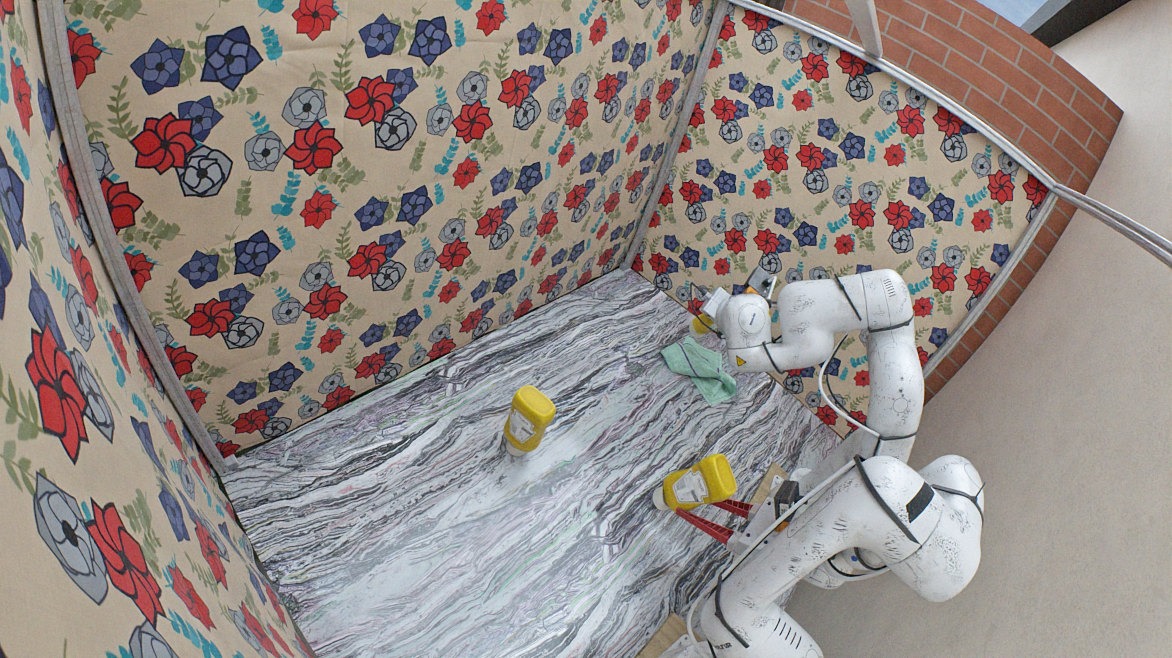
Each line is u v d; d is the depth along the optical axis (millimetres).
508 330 1004
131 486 198
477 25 487
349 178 517
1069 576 186
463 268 784
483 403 846
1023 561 306
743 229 966
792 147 794
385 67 449
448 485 710
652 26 687
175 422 489
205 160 378
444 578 592
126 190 336
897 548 234
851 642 628
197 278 451
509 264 875
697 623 565
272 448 697
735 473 795
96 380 214
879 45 469
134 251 376
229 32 314
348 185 523
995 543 407
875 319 454
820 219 802
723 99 876
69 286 213
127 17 241
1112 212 168
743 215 954
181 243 412
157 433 334
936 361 643
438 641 520
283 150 435
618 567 635
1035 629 194
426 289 756
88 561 106
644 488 752
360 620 523
